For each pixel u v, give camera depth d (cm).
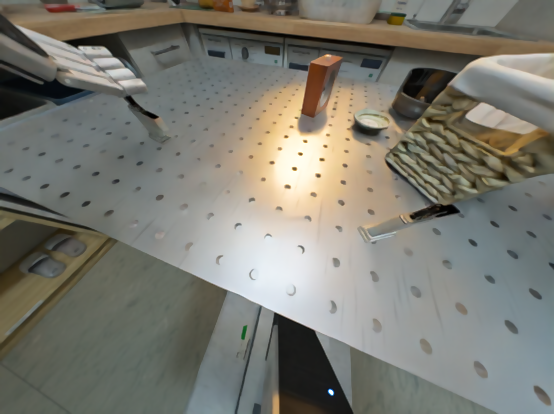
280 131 31.0
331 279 15.3
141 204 19.6
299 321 13.2
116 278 81.3
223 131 30.2
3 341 61.5
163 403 57.7
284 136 30.4
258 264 15.9
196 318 72.8
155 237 17.1
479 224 19.8
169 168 23.6
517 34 61.3
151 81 44.0
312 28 60.2
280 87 45.1
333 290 14.7
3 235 69.3
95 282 79.9
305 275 15.4
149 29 62.5
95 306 74.0
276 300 14.1
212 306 75.8
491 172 15.5
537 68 17.5
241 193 21.3
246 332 43.3
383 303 14.3
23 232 74.3
